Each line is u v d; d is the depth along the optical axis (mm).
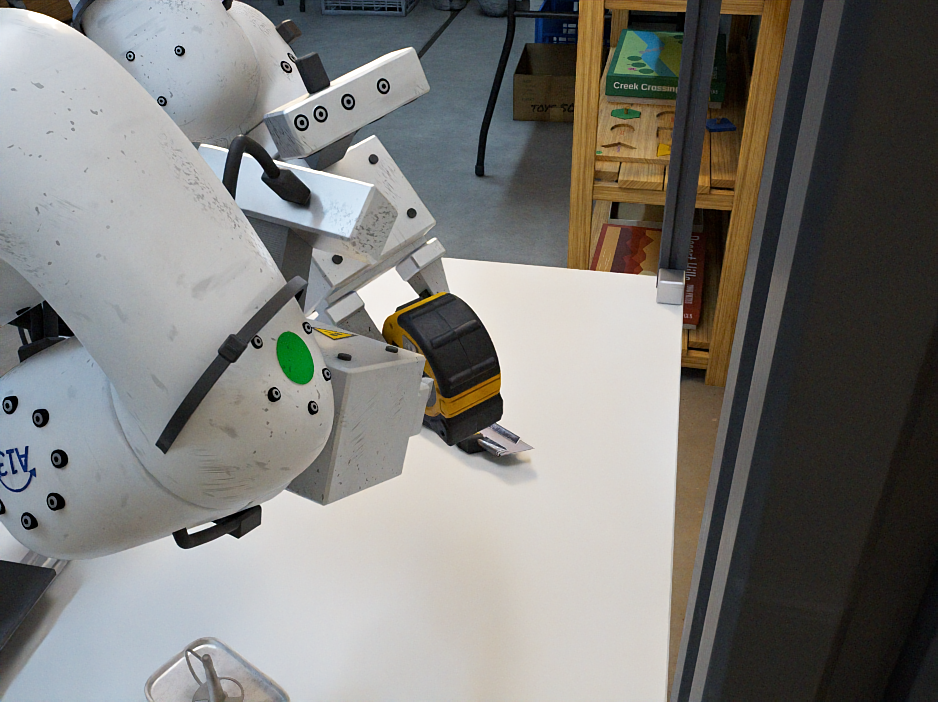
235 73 494
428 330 521
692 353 1997
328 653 610
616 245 2251
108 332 260
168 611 641
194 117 491
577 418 811
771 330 72
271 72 528
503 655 606
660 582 655
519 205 2786
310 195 360
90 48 271
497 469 758
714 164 1846
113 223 255
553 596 647
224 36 488
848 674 94
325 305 545
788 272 66
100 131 259
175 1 474
